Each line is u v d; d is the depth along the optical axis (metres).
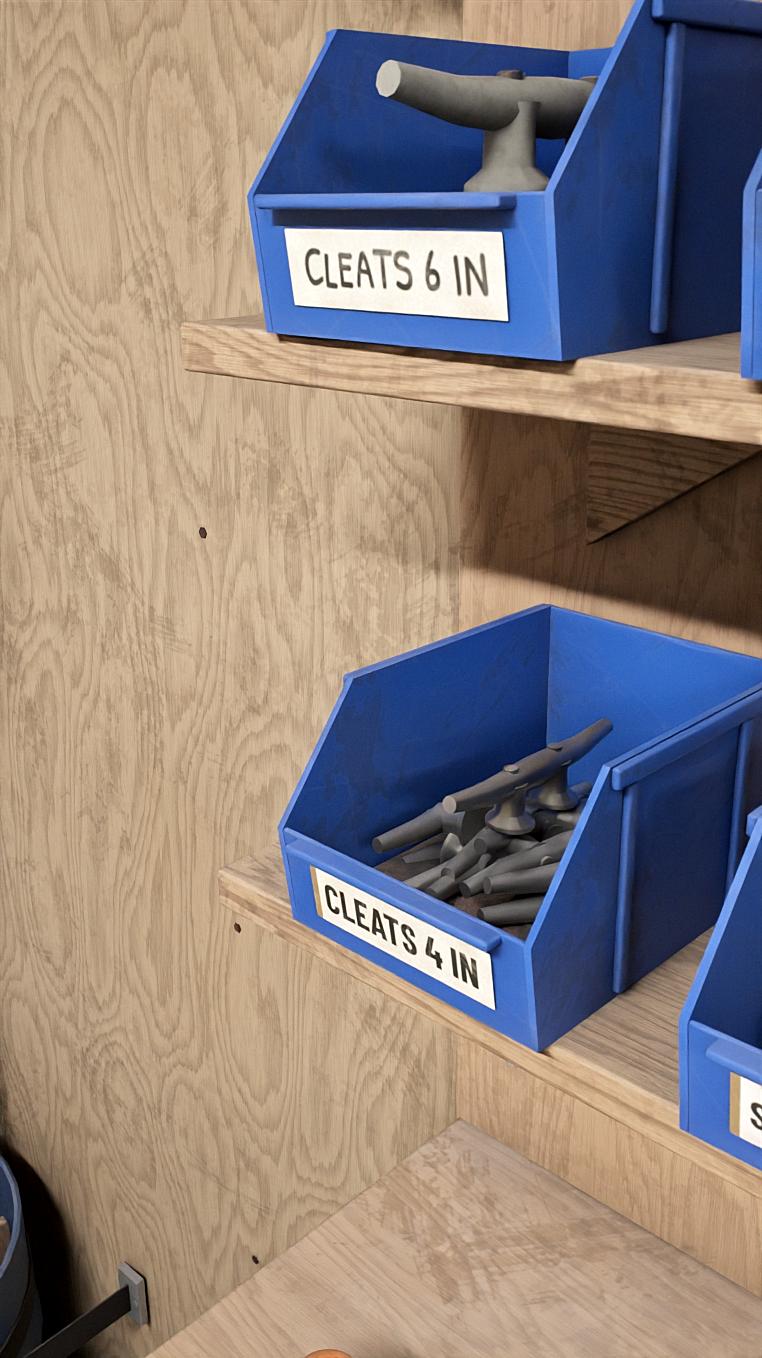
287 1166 0.923
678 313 0.391
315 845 0.486
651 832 0.456
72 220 0.803
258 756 0.816
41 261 0.838
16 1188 1.167
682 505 0.535
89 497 0.872
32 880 1.086
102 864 0.994
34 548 0.940
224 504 0.773
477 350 0.376
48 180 0.809
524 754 0.603
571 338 0.357
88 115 0.765
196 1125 1.000
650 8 0.347
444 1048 0.764
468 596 0.632
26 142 0.815
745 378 0.327
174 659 0.853
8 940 1.151
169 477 0.804
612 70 0.342
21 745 1.035
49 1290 1.306
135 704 0.901
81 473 0.871
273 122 0.662
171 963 0.961
